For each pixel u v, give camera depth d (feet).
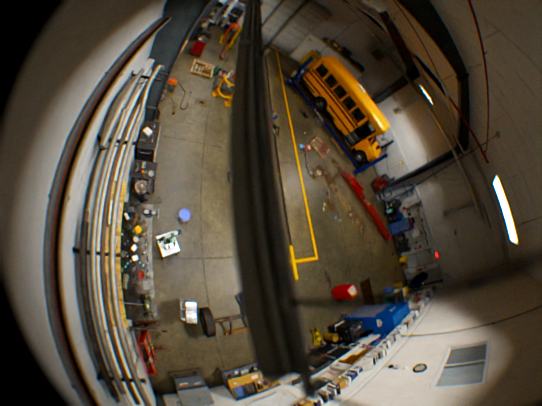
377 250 33.143
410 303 25.416
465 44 8.018
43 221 1.416
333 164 33.877
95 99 3.056
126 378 2.301
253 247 2.678
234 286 15.573
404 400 6.015
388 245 36.680
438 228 33.951
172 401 6.233
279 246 2.596
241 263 2.577
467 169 29.934
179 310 11.420
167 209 14.074
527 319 5.715
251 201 2.950
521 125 7.102
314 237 24.299
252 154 3.191
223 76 20.810
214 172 18.516
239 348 13.145
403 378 8.367
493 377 3.623
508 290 12.105
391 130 43.385
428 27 8.980
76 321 1.983
